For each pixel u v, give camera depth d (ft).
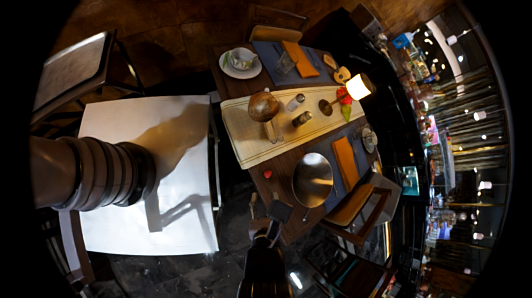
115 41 0.845
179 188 1.048
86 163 0.302
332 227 1.631
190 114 1.205
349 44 2.715
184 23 1.598
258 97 1.064
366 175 2.860
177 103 1.159
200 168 1.168
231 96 1.275
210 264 2.652
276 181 1.306
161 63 2.166
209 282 2.478
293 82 1.647
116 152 0.557
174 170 1.058
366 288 1.736
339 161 1.680
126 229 0.716
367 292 1.632
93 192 0.336
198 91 3.410
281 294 0.256
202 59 2.811
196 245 0.990
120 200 0.592
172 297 1.888
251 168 1.231
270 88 1.486
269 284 0.297
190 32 1.868
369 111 6.178
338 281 2.430
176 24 1.524
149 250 0.772
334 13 2.440
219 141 3.221
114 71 1.449
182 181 1.073
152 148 0.992
